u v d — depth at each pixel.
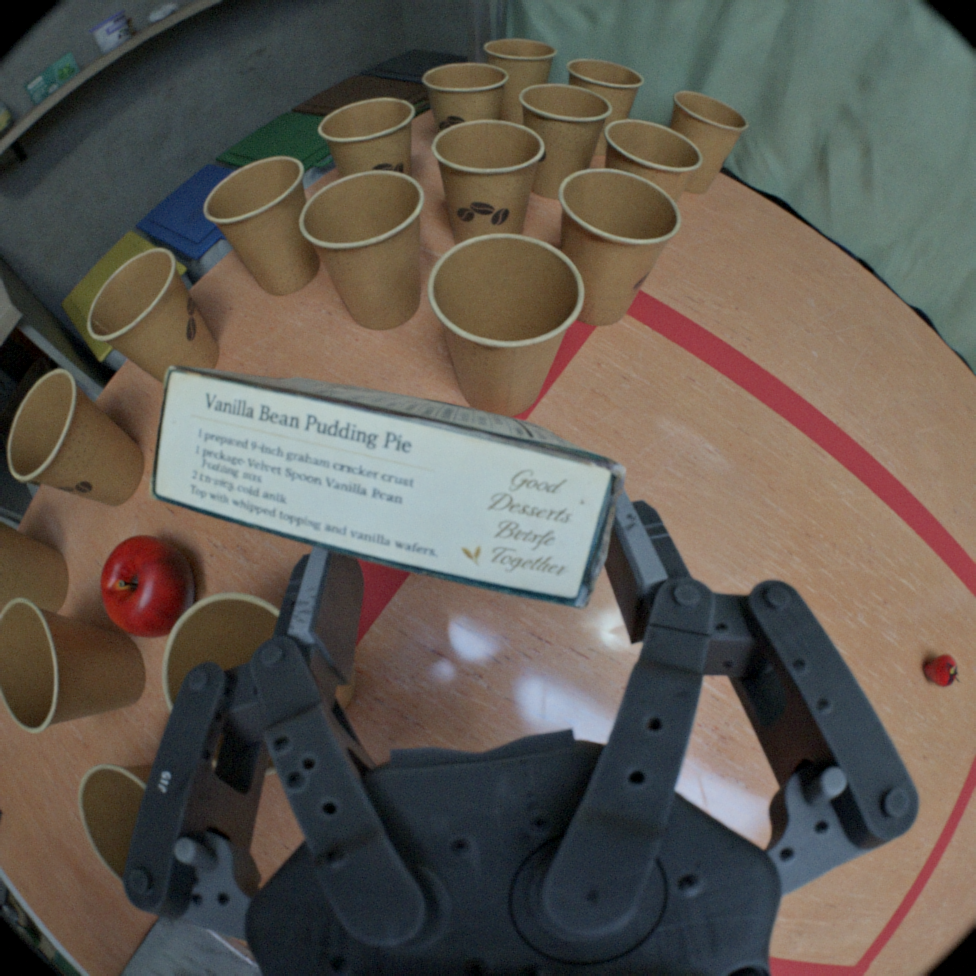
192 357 0.328
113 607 0.235
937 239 0.323
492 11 0.383
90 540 0.312
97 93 0.534
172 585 0.259
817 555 0.319
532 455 0.098
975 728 0.255
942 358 0.399
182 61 0.671
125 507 0.323
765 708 0.079
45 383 0.241
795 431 0.354
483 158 0.354
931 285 0.378
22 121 0.341
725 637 0.081
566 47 0.430
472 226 0.358
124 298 0.289
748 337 0.383
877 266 0.431
